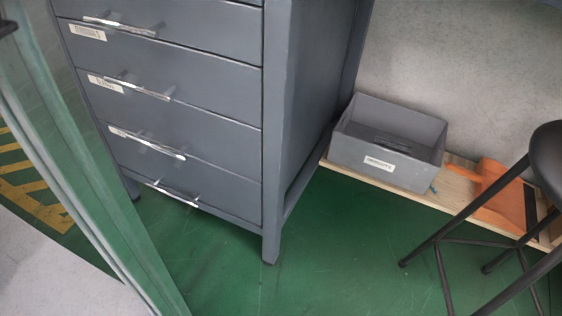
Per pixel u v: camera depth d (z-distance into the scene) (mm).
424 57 966
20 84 162
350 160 956
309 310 891
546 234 882
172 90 567
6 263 648
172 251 970
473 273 1011
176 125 660
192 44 492
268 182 667
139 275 359
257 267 962
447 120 1081
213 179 749
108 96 689
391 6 899
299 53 597
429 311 917
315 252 1013
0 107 181
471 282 989
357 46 954
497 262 934
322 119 1016
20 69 159
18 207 1012
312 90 779
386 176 942
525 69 855
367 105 1063
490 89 943
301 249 1015
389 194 1201
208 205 867
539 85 866
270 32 425
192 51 503
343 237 1059
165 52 527
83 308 611
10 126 196
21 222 720
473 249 1072
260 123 556
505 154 1071
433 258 1036
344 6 756
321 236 1053
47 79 182
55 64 179
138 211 1052
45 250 682
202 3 432
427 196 936
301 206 1127
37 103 177
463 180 995
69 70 190
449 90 1005
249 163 648
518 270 1030
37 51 165
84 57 625
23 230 707
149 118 683
